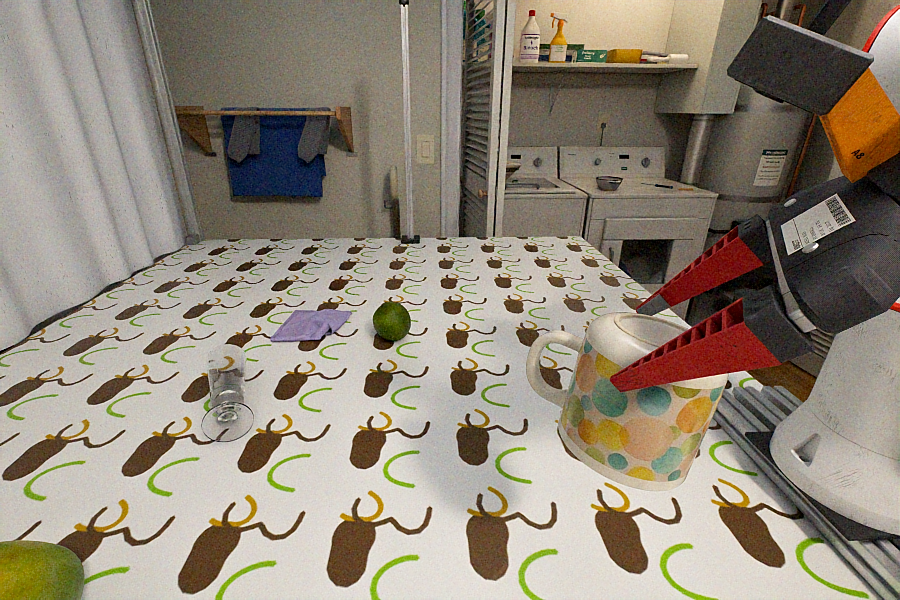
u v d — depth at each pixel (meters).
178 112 1.578
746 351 0.178
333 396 0.644
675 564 0.409
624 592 0.385
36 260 0.850
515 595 0.382
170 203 1.272
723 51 2.215
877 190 0.177
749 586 0.390
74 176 0.941
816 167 2.514
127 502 0.470
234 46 1.704
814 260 0.167
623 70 2.499
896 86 0.242
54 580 0.314
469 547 0.424
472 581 0.393
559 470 0.514
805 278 0.164
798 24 2.343
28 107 0.823
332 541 0.429
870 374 0.391
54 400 0.632
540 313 0.908
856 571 0.403
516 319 0.882
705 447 0.550
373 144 1.878
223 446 0.548
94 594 0.381
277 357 0.743
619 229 2.234
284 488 0.488
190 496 0.477
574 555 0.417
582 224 2.250
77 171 0.945
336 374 0.697
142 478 0.500
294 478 0.501
